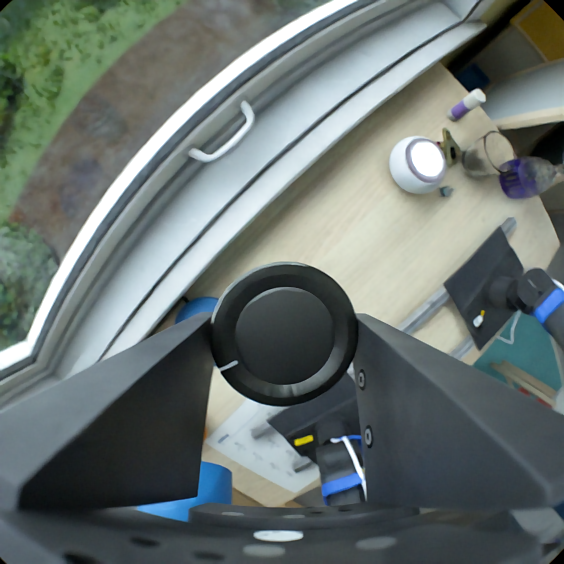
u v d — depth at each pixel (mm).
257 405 488
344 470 296
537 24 276
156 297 388
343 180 420
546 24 250
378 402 70
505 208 410
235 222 367
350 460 310
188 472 63
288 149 349
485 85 590
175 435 58
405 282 443
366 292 448
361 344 91
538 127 593
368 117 399
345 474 290
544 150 483
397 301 448
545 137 529
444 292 421
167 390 57
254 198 360
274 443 504
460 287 413
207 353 93
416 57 308
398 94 387
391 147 406
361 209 426
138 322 396
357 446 337
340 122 338
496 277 389
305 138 344
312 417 460
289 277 92
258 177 357
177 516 137
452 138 360
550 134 495
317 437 450
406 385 53
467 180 407
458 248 428
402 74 317
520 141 671
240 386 91
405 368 55
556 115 237
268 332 93
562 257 1095
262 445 506
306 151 347
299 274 92
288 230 436
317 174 420
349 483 271
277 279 92
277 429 467
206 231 370
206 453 517
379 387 70
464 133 391
